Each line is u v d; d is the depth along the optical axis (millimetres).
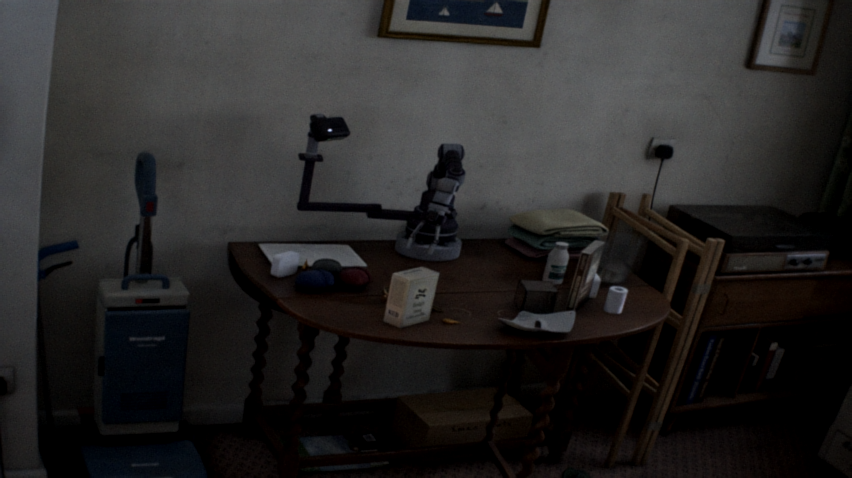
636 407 3807
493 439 3320
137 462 2914
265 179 3044
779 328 3832
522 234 3217
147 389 2861
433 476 3193
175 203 2978
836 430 3424
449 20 3009
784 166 3721
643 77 3340
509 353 3059
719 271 3317
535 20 3103
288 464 2970
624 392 3299
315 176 3096
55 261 2922
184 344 2840
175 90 2831
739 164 3640
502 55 3132
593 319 2801
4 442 2720
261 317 3121
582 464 3361
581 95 3289
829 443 3448
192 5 2740
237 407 3337
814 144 3729
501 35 3087
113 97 2777
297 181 3083
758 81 3511
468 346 2564
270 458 3179
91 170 2845
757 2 3367
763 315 3488
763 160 3672
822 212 3775
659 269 3569
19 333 2602
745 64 3461
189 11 2745
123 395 2842
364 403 3402
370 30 2952
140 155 2751
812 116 3668
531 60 3173
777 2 3382
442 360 3557
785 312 3523
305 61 2927
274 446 3056
